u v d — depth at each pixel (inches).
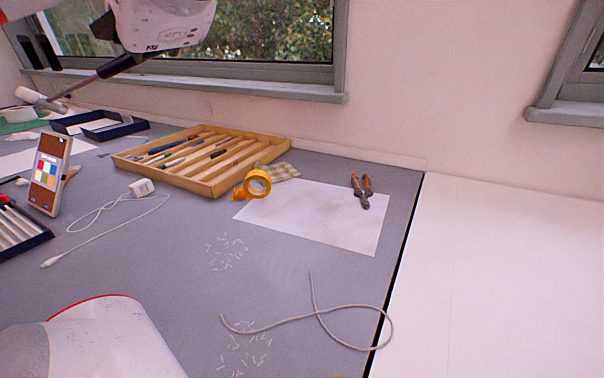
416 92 34.81
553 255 23.96
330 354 17.00
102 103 73.73
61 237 27.71
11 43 79.20
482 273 22.37
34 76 85.59
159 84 54.62
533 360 16.42
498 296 20.41
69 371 7.98
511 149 32.86
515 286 21.17
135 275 23.04
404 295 20.68
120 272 23.37
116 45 63.84
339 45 35.25
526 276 22.00
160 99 60.76
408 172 38.74
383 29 33.11
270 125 49.16
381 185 35.62
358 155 42.73
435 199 32.37
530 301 19.98
